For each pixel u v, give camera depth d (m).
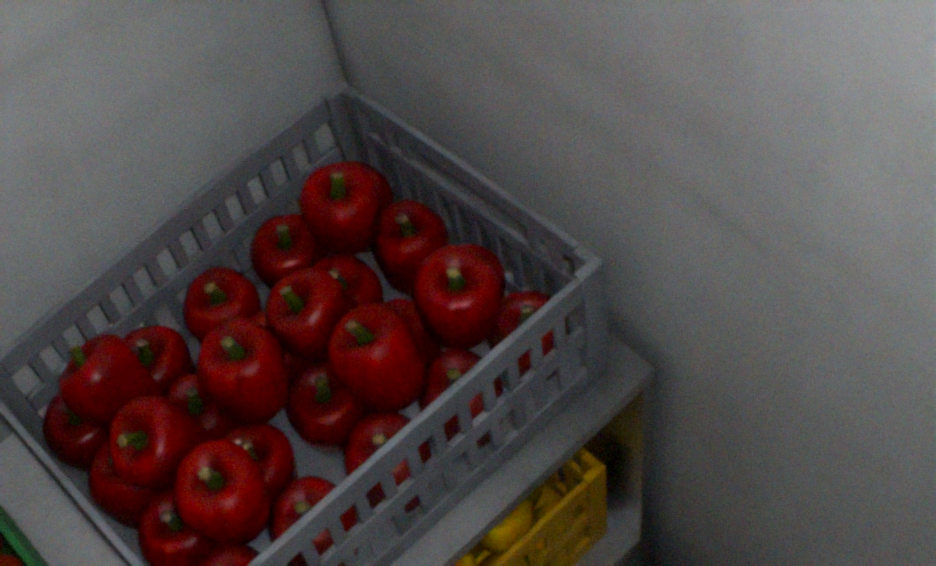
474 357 1.155
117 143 1.197
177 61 1.173
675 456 1.368
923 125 0.680
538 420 1.194
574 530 1.457
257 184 1.374
